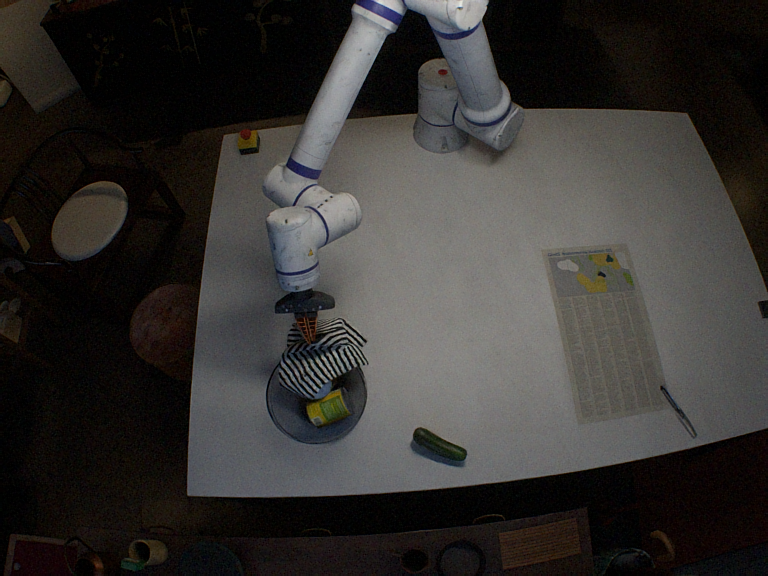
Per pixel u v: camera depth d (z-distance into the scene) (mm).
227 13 2728
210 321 1471
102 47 2765
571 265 1490
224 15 2738
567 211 1580
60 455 2118
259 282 1522
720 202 1575
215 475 1264
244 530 1959
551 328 1403
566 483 1978
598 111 1787
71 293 2530
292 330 1423
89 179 2407
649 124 1753
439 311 1447
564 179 1639
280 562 1162
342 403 1234
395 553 1099
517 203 1602
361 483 1243
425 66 1518
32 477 2063
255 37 2937
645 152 1687
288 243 1049
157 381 2282
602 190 1613
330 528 1956
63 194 2890
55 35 2582
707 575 1712
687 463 1951
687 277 1449
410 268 1515
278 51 3065
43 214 2198
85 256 2153
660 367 1326
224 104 3122
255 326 1457
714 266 1460
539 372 1348
